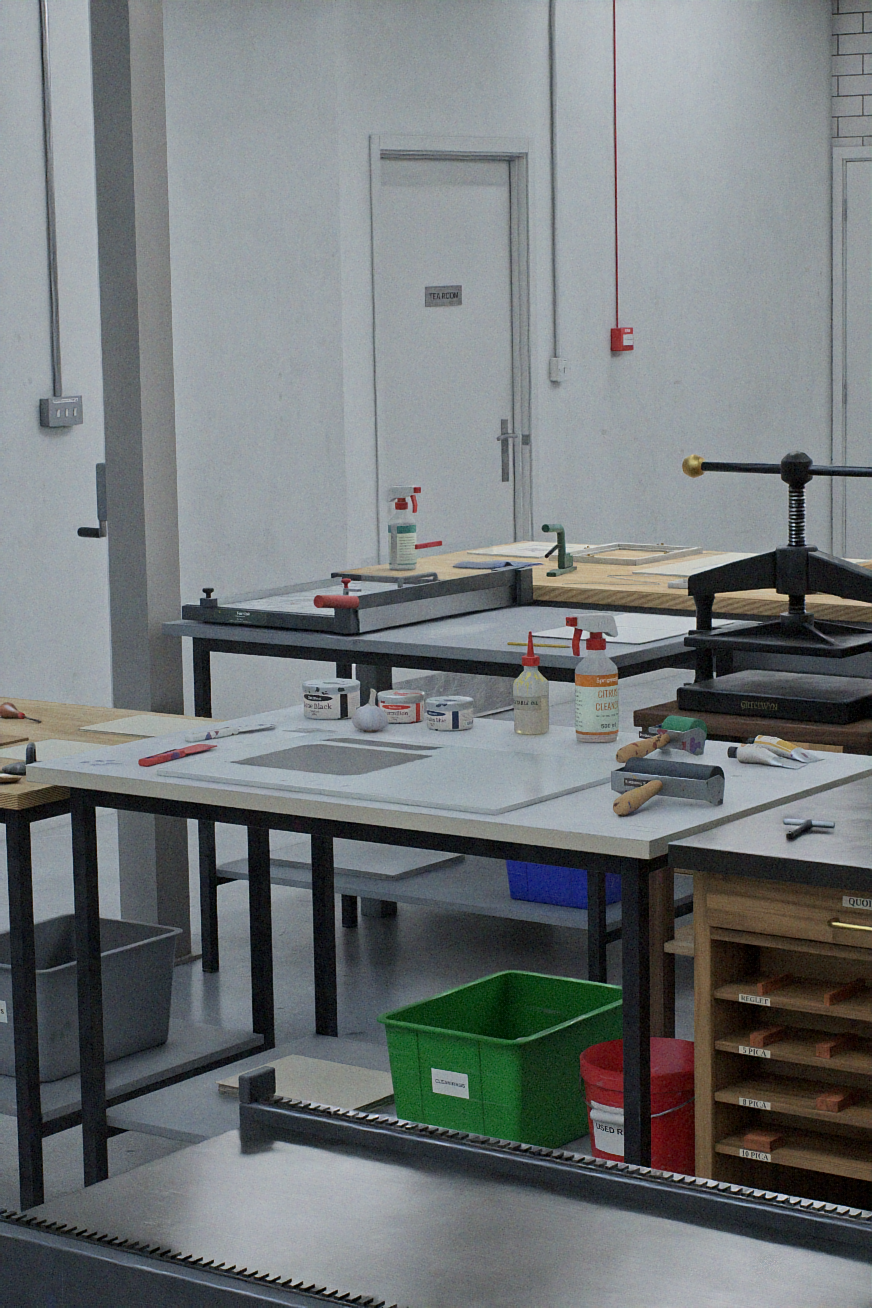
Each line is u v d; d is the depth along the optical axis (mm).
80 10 8870
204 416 10395
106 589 9135
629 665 6532
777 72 12216
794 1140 4260
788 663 6926
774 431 12395
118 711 5755
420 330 10448
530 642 5097
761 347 12261
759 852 4100
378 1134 2938
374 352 10141
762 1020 4333
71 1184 5596
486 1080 4671
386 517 10246
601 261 11248
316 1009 5484
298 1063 5215
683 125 11655
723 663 6877
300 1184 2826
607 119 11215
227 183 10206
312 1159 2902
